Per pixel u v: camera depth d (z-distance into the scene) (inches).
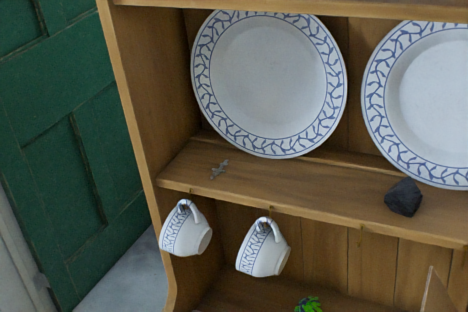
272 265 32.80
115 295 93.58
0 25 69.61
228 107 37.02
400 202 30.19
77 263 90.34
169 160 37.65
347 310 43.14
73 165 86.20
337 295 44.52
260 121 36.68
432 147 32.10
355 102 34.26
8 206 77.88
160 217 37.78
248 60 35.27
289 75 34.42
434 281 28.58
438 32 29.01
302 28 32.26
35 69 75.39
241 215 44.52
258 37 34.32
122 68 31.53
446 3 22.62
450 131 31.31
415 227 29.66
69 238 88.31
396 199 30.28
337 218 31.27
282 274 46.38
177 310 42.14
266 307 44.33
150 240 104.32
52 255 84.79
